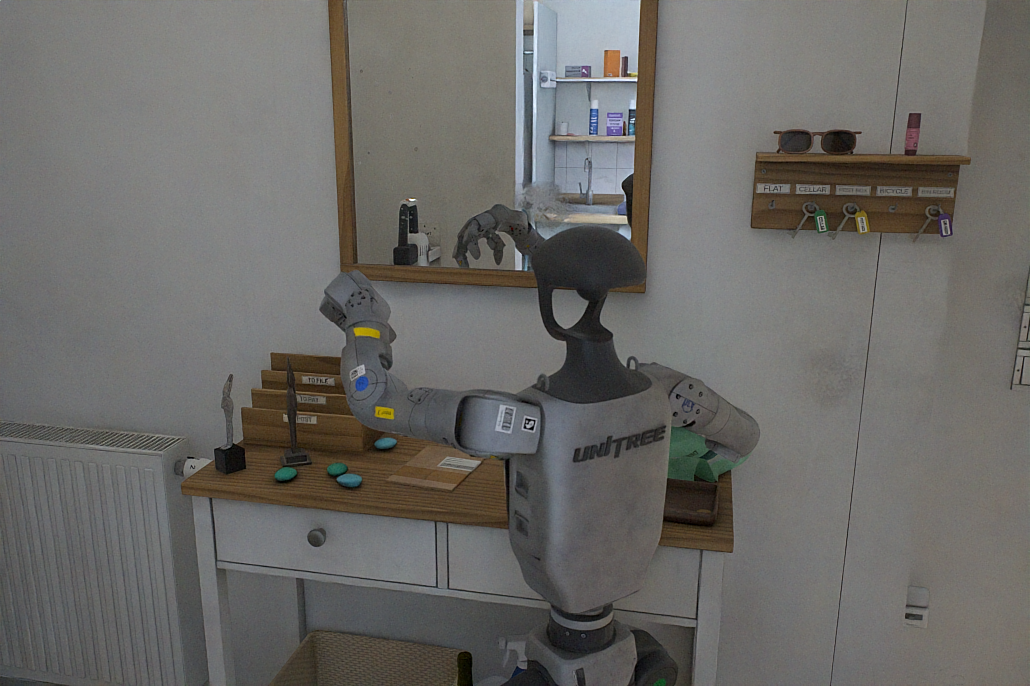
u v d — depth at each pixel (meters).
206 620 1.652
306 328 1.842
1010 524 1.847
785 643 1.786
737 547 1.757
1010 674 1.927
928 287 1.557
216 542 1.607
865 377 1.620
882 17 1.467
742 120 1.555
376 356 1.168
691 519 1.415
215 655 1.668
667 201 1.618
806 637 1.773
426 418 1.080
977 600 1.902
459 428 1.101
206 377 1.924
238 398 1.920
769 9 1.501
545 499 1.071
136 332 1.934
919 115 1.449
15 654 2.074
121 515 1.908
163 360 1.937
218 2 1.707
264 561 1.594
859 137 1.521
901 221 1.525
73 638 2.022
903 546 1.684
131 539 1.915
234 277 1.848
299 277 1.816
